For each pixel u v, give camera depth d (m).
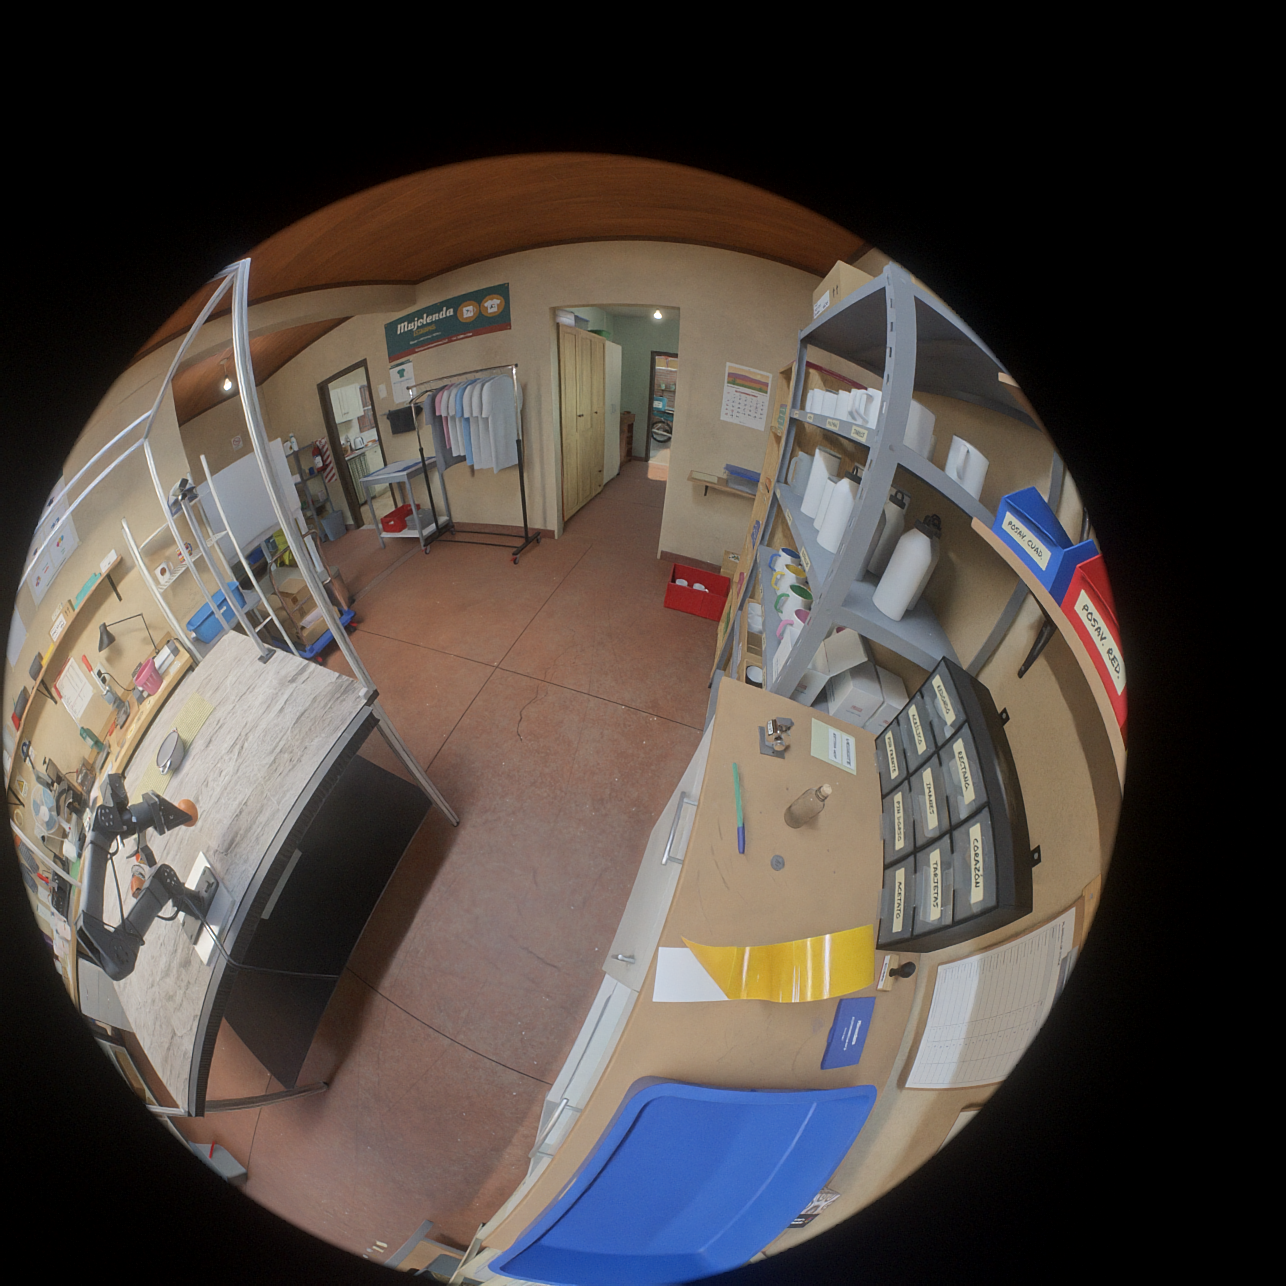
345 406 3.048
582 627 2.115
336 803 1.210
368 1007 0.929
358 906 0.981
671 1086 0.202
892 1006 0.250
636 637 2.055
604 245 0.661
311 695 0.751
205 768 0.620
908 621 0.439
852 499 0.455
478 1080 0.795
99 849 0.152
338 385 2.849
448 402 1.651
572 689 1.825
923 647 0.396
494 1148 0.597
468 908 1.204
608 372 2.580
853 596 0.465
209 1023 0.254
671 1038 0.306
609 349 2.346
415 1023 0.917
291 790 0.595
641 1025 0.321
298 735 0.679
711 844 0.458
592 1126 0.233
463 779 1.533
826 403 0.455
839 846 0.432
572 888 1.252
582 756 1.591
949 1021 0.127
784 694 0.627
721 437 1.682
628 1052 0.299
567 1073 0.772
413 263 0.664
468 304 1.226
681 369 1.392
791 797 0.490
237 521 1.463
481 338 1.501
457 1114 0.689
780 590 0.910
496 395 1.609
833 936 0.253
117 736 0.628
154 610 0.877
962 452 0.141
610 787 1.498
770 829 0.463
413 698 1.819
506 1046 0.889
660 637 2.055
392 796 1.234
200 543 0.489
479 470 2.536
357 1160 0.409
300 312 0.550
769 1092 0.176
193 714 0.737
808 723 0.574
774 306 0.710
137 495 0.449
